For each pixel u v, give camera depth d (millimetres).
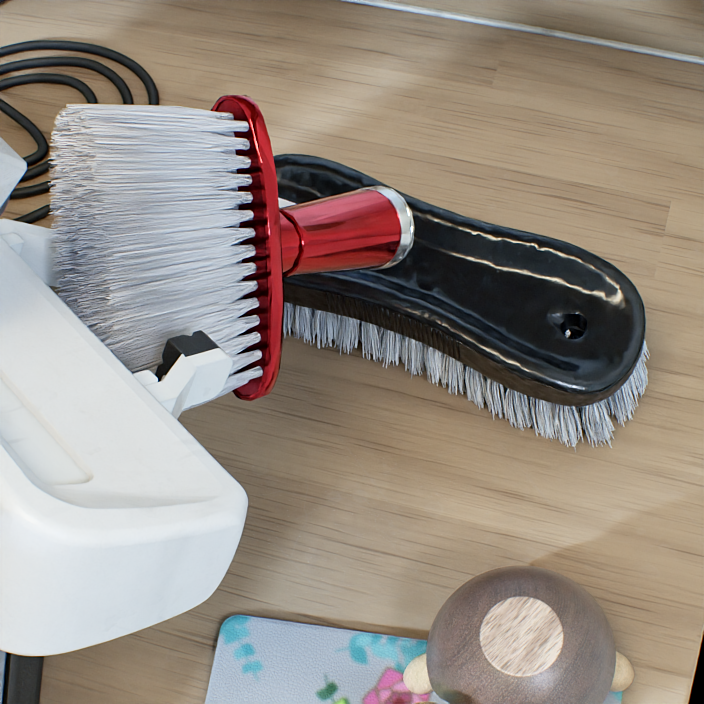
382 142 737
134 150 474
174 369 459
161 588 401
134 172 470
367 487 656
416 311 624
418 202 648
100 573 380
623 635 614
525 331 626
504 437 660
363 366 683
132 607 398
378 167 731
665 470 645
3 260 457
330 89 755
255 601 637
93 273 474
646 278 689
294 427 673
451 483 653
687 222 700
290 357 689
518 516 643
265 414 677
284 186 670
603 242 699
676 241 696
